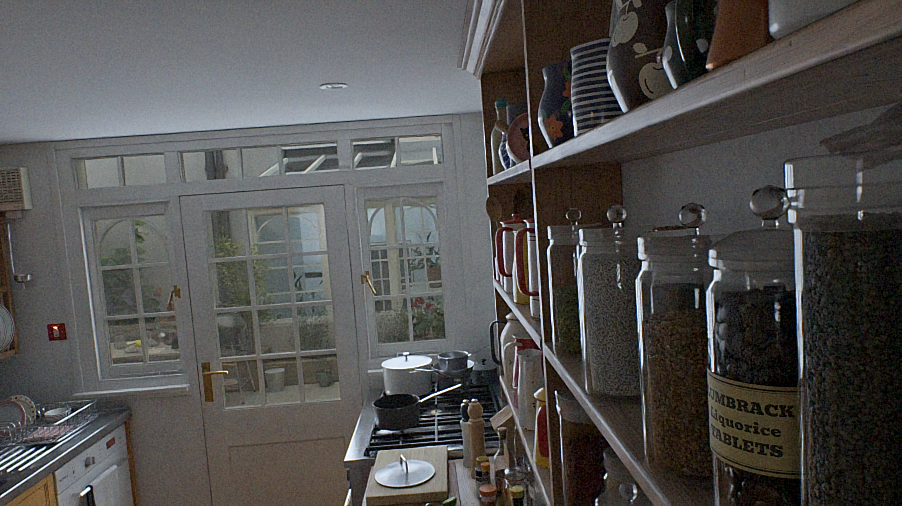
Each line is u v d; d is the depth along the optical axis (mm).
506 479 1810
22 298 3175
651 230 691
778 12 309
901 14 224
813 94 364
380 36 1637
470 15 1457
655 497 542
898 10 226
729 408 405
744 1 369
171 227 3171
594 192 1094
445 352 3094
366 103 2661
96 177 6896
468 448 2272
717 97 372
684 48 430
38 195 3137
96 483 2822
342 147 3166
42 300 3179
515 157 1392
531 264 1306
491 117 2007
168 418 3252
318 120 3053
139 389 3192
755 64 326
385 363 3067
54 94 2051
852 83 331
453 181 3198
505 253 1715
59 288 3177
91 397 3179
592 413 758
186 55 1687
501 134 1808
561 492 1136
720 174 720
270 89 2221
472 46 1701
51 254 3162
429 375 3040
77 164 3190
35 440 2795
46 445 2785
